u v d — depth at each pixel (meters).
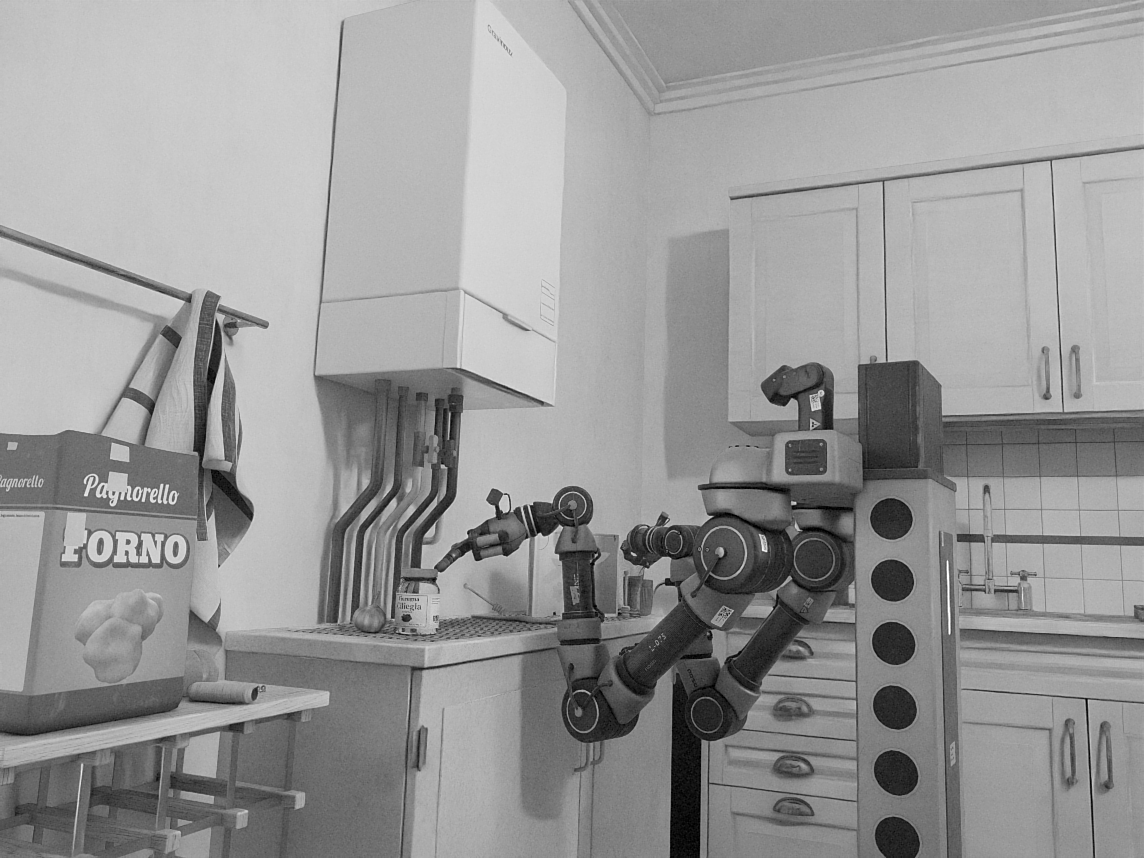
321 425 1.700
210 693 1.136
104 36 1.296
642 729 2.160
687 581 1.439
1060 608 2.731
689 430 3.269
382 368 1.622
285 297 1.621
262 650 1.434
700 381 3.281
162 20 1.391
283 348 1.613
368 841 1.320
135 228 1.334
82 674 0.955
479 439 2.239
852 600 2.452
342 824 1.340
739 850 2.433
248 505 1.360
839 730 2.378
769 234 2.920
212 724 1.081
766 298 2.891
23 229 1.176
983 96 3.054
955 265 2.686
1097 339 2.518
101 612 0.978
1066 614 2.566
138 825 1.075
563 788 1.748
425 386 1.745
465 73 1.651
